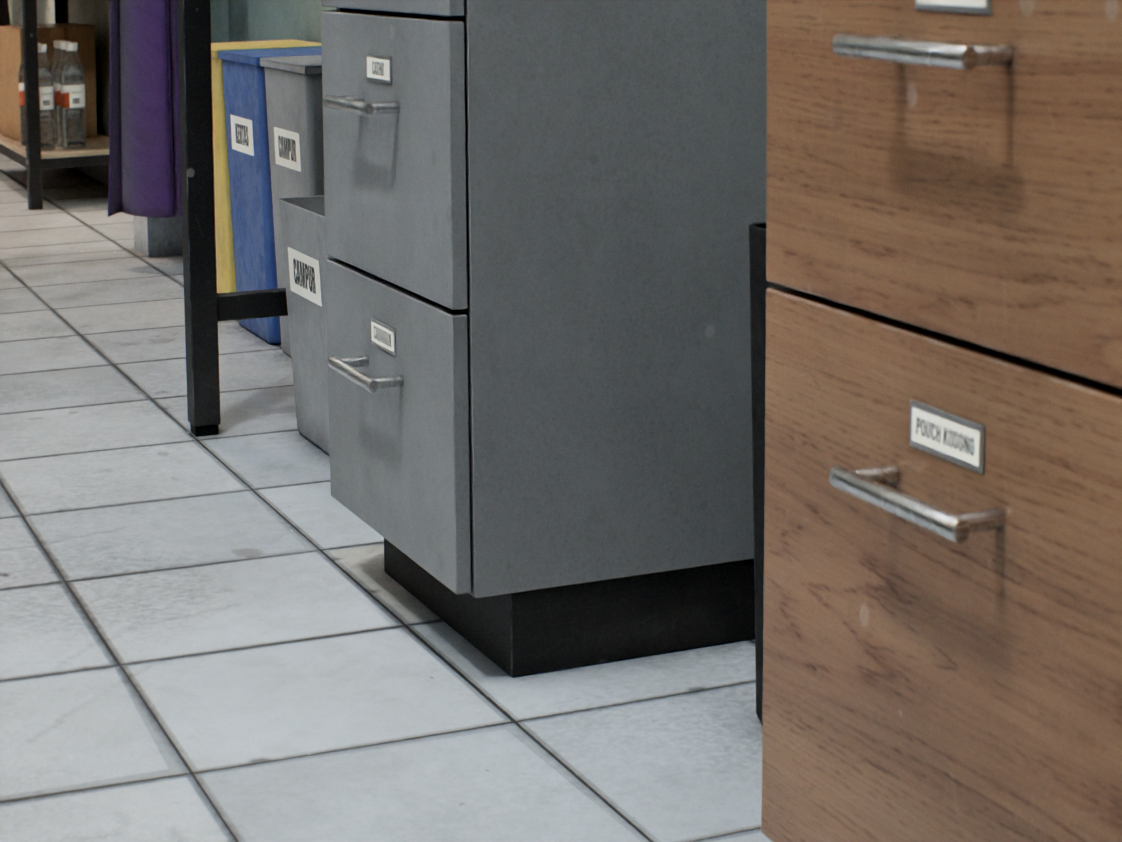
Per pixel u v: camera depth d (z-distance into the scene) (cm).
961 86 117.4
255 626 218.9
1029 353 113.1
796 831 140.6
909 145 122.7
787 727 140.9
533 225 197.0
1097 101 106.2
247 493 271.2
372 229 215.0
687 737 187.8
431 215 198.6
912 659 126.0
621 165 199.9
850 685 132.9
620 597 206.9
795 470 137.8
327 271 230.3
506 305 197.0
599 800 174.3
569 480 201.9
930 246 121.4
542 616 203.7
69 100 567.0
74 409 320.5
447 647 212.2
